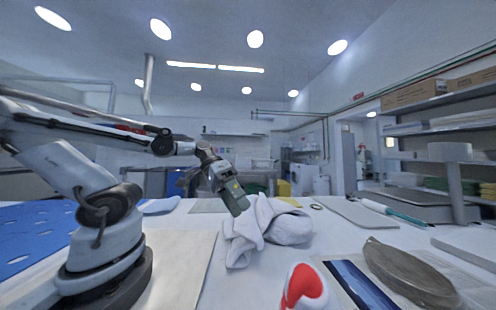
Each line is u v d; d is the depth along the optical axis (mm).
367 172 5118
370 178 4998
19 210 556
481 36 1094
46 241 373
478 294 254
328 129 2887
